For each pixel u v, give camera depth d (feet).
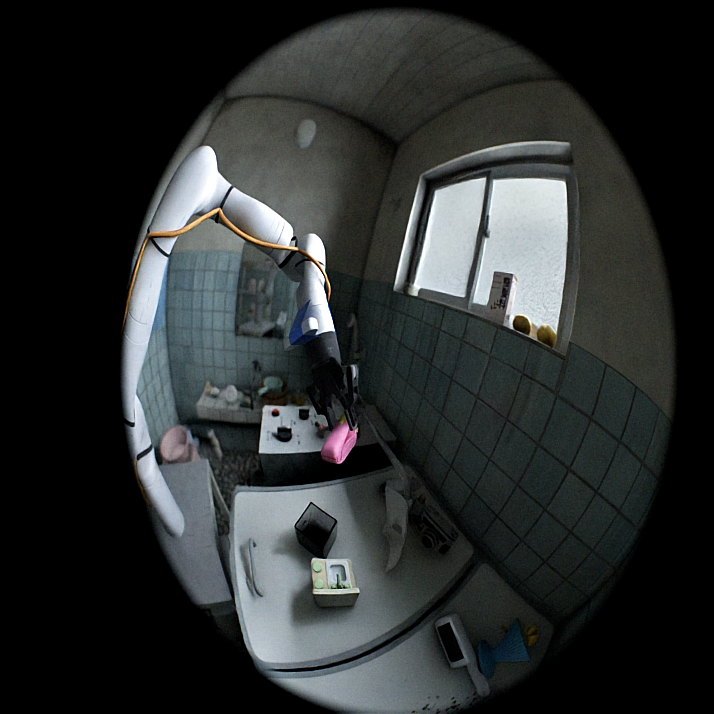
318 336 1.029
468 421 1.637
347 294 3.984
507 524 1.108
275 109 1.147
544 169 0.958
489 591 0.818
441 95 1.427
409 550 1.198
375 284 3.445
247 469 2.725
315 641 0.325
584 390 0.743
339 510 1.356
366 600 0.732
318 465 1.746
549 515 0.804
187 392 1.888
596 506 0.452
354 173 3.005
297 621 0.394
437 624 0.575
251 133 1.137
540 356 1.079
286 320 3.314
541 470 0.966
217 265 1.919
